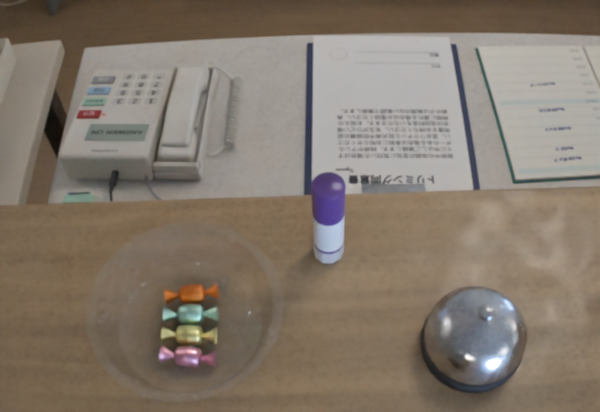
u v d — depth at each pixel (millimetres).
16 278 593
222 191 931
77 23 2272
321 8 2252
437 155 946
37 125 962
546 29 2176
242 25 2220
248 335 558
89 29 2250
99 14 2290
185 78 980
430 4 2250
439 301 537
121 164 917
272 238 607
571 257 584
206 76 999
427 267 586
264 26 2213
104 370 544
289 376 537
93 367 546
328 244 565
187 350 531
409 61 1047
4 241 615
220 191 931
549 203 616
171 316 553
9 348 556
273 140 975
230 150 968
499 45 1068
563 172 919
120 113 964
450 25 2191
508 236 599
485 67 1031
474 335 499
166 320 553
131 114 962
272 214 621
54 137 1159
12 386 536
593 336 542
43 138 1993
